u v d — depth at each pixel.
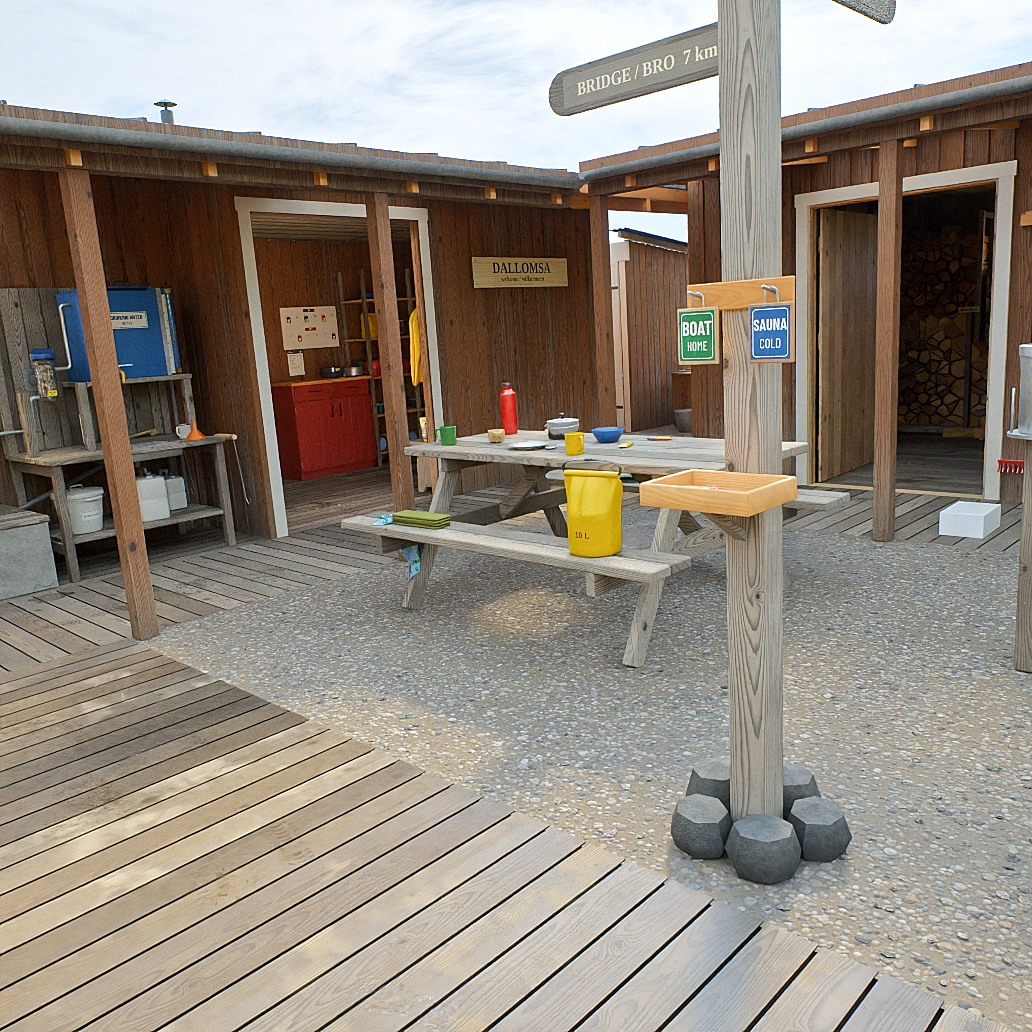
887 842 2.218
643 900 2.061
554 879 2.150
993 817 2.295
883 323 4.782
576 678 3.368
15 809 2.650
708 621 3.903
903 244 9.186
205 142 3.909
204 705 3.331
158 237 6.207
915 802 2.387
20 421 5.625
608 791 2.543
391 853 2.301
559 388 8.068
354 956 1.927
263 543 5.974
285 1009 1.787
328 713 3.196
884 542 5.011
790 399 6.727
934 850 2.173
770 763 2.189
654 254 10.591
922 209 9.291
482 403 7.391
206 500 6.653
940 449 8.003
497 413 7.527
